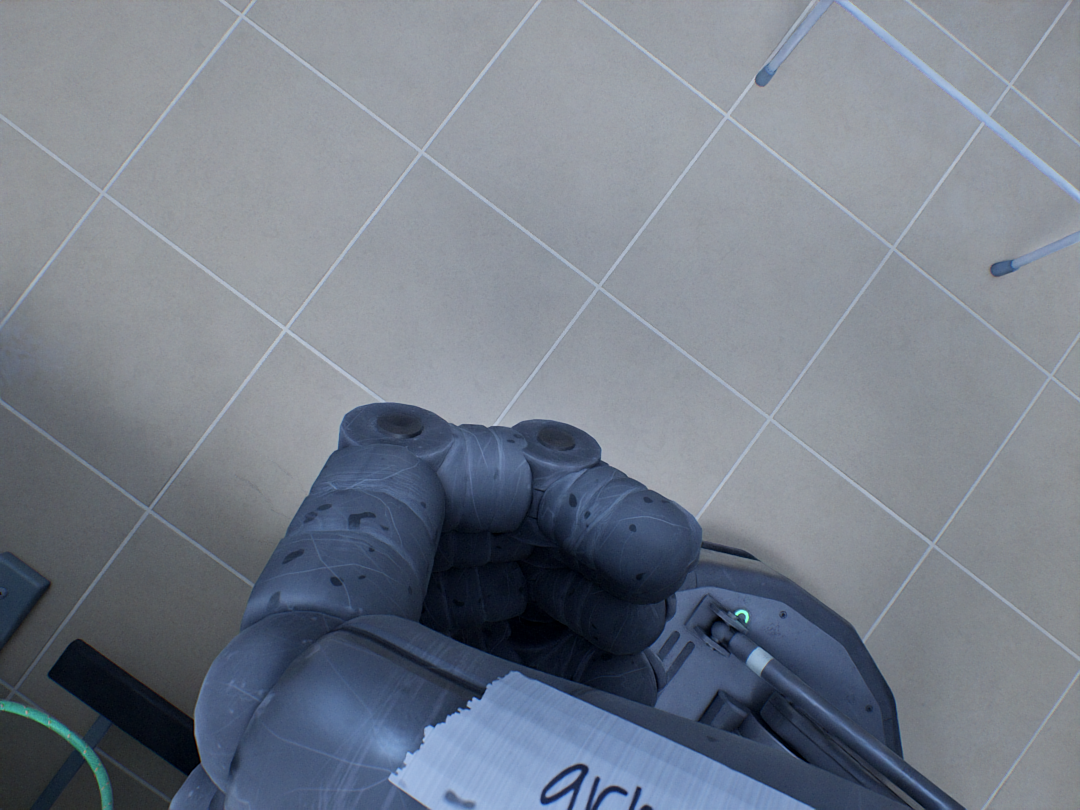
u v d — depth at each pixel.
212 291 1.040
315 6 1.047
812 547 1.098
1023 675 1.121
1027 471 1.120
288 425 1.047
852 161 1.099
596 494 0.086
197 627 1.040
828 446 1.099
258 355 1.044
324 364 1.050
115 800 1.034
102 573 1.032
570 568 0.105
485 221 1.064
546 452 0.090
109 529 1.032
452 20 1.059
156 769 1.037
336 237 1.050
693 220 1.084
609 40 1.075
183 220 1.036
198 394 1.039
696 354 1.085
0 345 1.020
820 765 0.704
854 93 1.099
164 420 1.036
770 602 0.837
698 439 1.086
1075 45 1.122
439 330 1.060
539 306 1.070
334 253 1.050
